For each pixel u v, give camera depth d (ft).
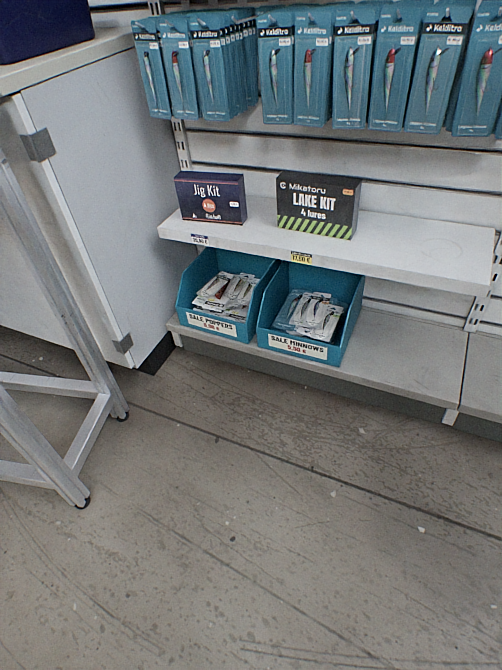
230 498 3.320
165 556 3.045
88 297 3.376
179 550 3.067
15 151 2.552
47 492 3.491
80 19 2.643
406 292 3.767
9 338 4.969
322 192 2.923
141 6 3.060
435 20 1.982
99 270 3.214
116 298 3.481
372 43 2.198
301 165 3.360
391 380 3.404
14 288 3.835
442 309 3.726
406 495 3.211
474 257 2.808
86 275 3.167
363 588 2.787
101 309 3.419
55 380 3.787
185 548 3.074
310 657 2.545
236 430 3.771
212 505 3.292
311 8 2.471
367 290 3.938
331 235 3.130
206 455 3.615
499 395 3.206
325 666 2.507
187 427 3.839
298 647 2.586
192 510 3.276
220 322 3.806
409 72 2.166
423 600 2.706
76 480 3.175
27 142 2.448
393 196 3.215
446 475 3.295
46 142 2.510
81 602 2.871
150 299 3.932
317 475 3.395
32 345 4.841
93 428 3.377
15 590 2.961
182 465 3.566
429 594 2.727
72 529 3.247
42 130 2.465
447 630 2.579
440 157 2.883
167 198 3.778
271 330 3.595
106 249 3.226
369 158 3.094
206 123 3.457
